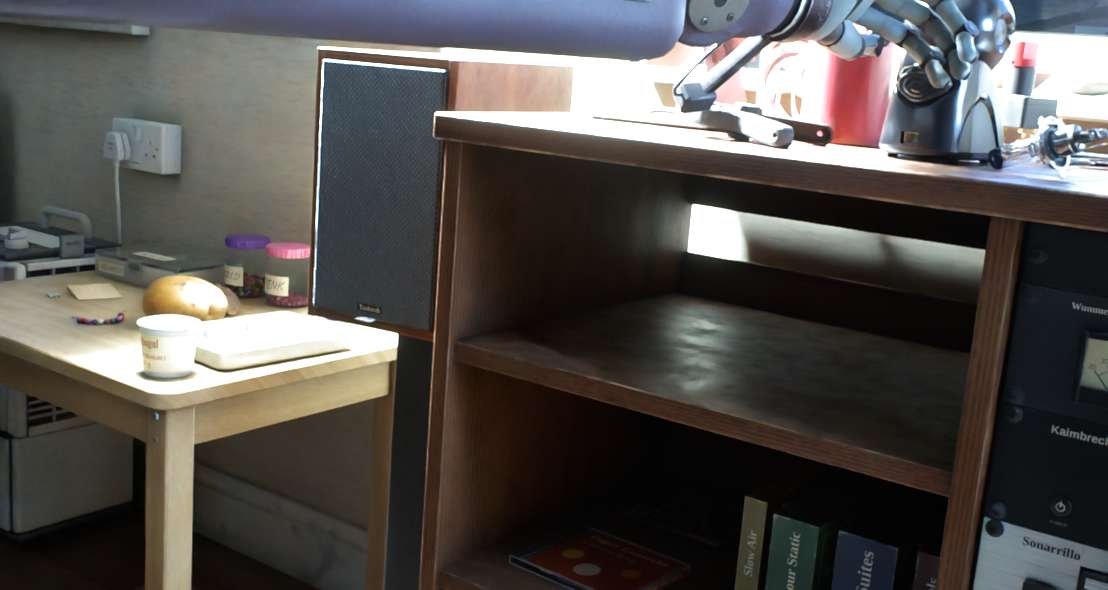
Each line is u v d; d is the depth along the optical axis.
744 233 1.506
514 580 1.209
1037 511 0.871
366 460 1.955
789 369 1.164
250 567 2.097
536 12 0.401
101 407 1.540
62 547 2.119
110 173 2.281
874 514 1.110
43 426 2.084
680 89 0.868
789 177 0.932
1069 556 0.861
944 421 1.028
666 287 1.490
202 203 2.129
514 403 1.277
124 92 2.227
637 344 1.218
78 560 2.074
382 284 1.342
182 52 2.115
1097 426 0.840
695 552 1.312
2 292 1.831
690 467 1.542
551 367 1.109
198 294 1.660
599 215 1.343
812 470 1.219
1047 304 0.851
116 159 2.157
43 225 2.283
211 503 2.186
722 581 1.244
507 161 1.194
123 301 1.833
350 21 0.363
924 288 1.378
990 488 0.889
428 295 1.313
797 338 1.300
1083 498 0.851
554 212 1.273
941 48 0.927
